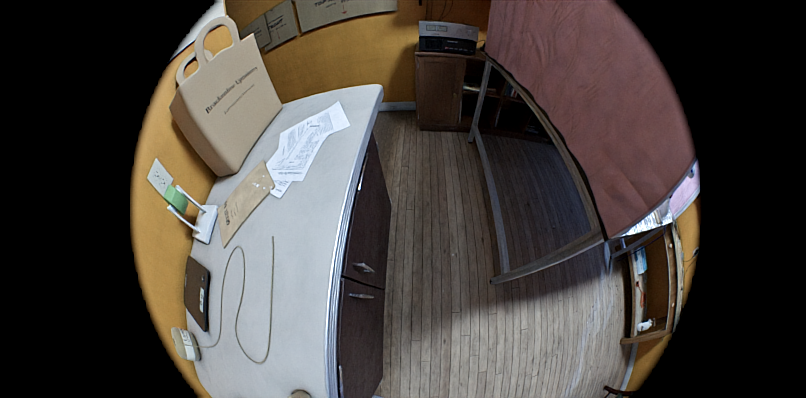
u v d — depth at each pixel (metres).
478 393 0.649
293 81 1.371
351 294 0.428
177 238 0.163
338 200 0.289
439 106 1.394
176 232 0.161
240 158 0.343
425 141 1.604
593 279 0.918
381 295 0.830
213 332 0.134
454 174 1.412
